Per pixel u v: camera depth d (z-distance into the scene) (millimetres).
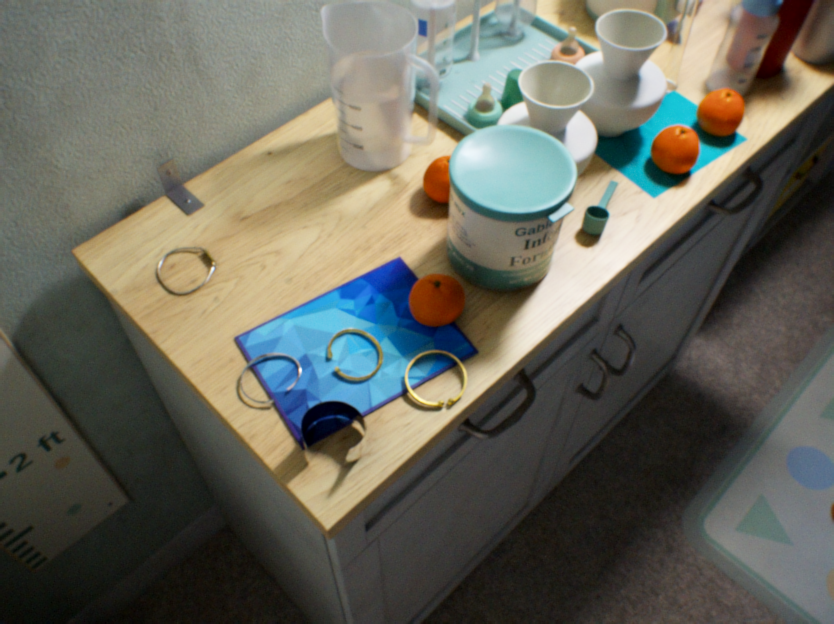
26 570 1220
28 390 965
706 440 1728
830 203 2156
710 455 1707
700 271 1315
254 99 956
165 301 830
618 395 1487
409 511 897
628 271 881
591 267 858
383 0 1013
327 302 826
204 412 907
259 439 734
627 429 1744
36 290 893
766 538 1589
